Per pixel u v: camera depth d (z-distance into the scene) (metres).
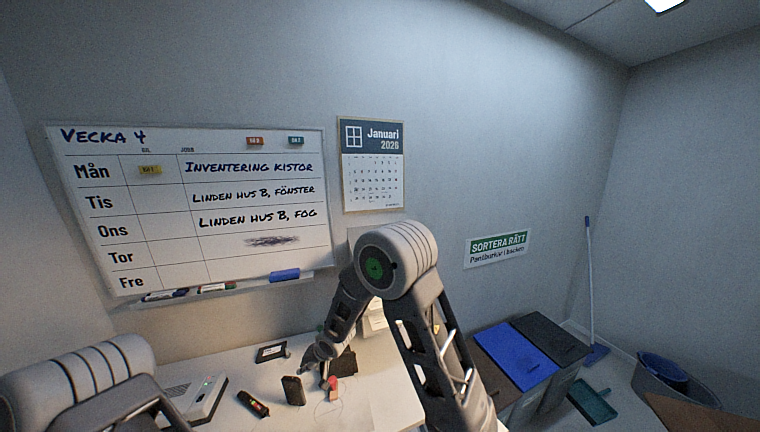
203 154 0.591
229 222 0.663
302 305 0.844
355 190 0.805
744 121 0.932
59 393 0.157
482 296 1.276
